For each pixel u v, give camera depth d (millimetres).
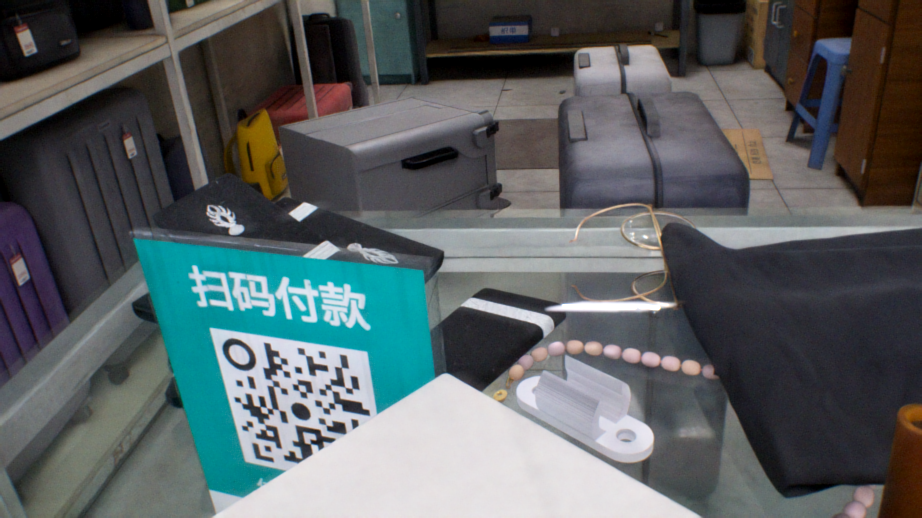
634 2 4764
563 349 384
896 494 176
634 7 4778
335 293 202
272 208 405
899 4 2395
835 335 351
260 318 216
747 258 433
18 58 1555
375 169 2238
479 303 420
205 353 231
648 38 4580
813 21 3245
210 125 3003
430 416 172
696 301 380
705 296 378
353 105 3742
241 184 418
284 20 3745
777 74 4042
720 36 4520
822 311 362
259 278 209
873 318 359
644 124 1365
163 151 2214
